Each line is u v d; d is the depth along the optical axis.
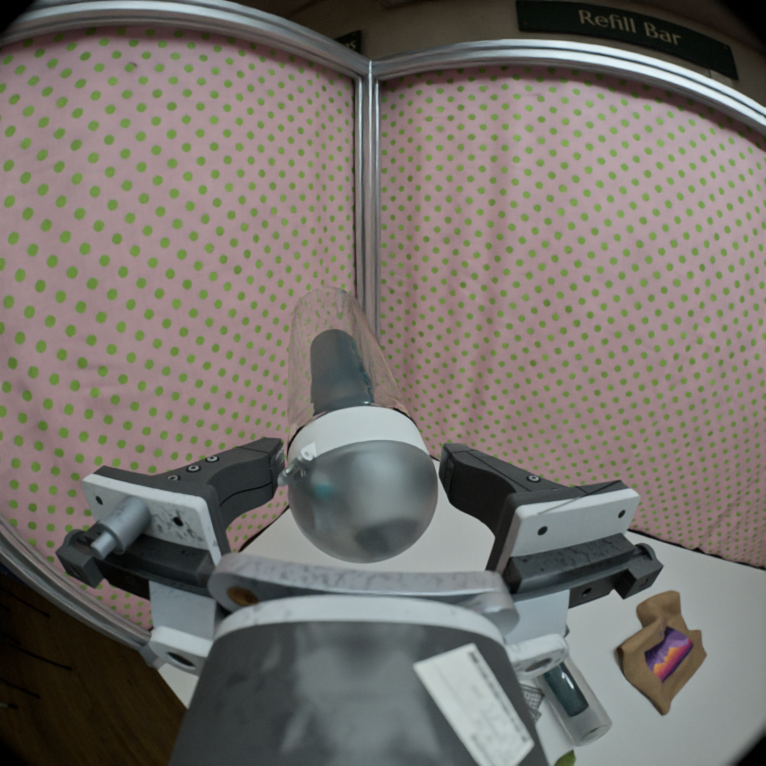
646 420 0.451
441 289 0.605
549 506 0.062
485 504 0.106
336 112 0.427
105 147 0.171
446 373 0.692
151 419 0.347
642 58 0.136
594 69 0.210
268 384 0.538
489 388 0.642
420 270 0.604
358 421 0.129
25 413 0.187
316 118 0.399
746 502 0.322
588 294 0.438
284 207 0.437
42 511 0.207
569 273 0.441
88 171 0.168
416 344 0.699
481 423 0.695
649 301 0.374
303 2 0.690
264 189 0.390
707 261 0.273
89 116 0.130
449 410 0.732
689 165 0.217
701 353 0.341
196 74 0.203
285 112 0.348
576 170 0.346
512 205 0.440
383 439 0.123
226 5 0.131
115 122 0.164
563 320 0.485
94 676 0.494
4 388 0.158
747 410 0.294
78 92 0.098
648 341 0.404
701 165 0.200
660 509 0.497
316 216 0.500
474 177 0.453
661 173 0.259
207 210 0.327
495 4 0.456
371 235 0.579
